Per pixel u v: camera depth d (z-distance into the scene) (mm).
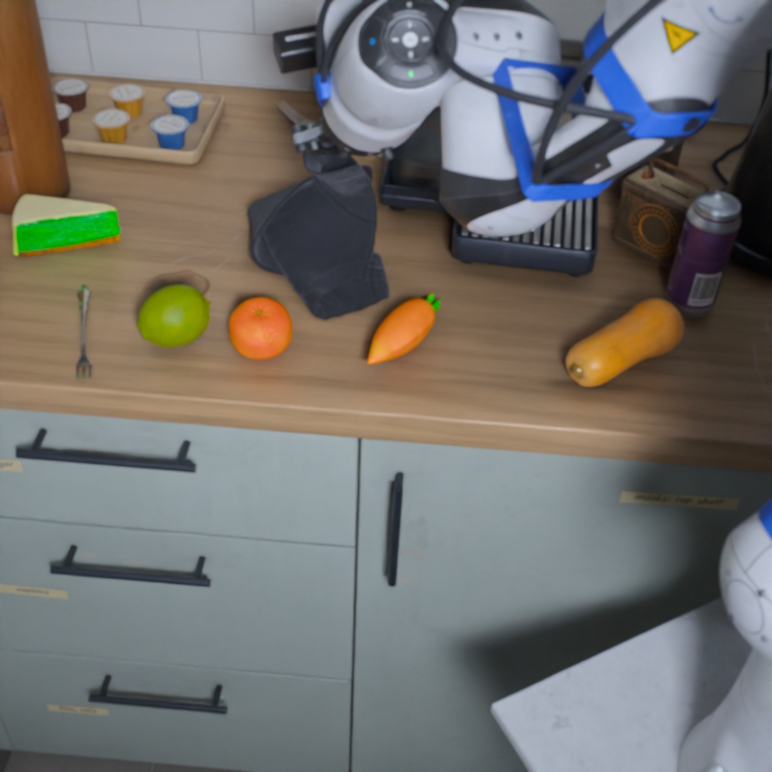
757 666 801
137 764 1703
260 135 1381
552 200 782
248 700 1451
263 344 1045
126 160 1325
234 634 1342
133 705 1405
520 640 1305
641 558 1179
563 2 1065
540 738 950
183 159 1314
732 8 599
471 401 1043
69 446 1121
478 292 1166
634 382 1073
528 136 818
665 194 1176
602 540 1163
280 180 1308
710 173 1361
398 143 933
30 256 1178
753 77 1412
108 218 1178
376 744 1508
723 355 1108
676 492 1101
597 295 1171
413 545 1193
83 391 1034
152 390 1035
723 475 1078
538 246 1154
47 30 1439
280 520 1180
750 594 648
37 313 1110
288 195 1155
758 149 1166
